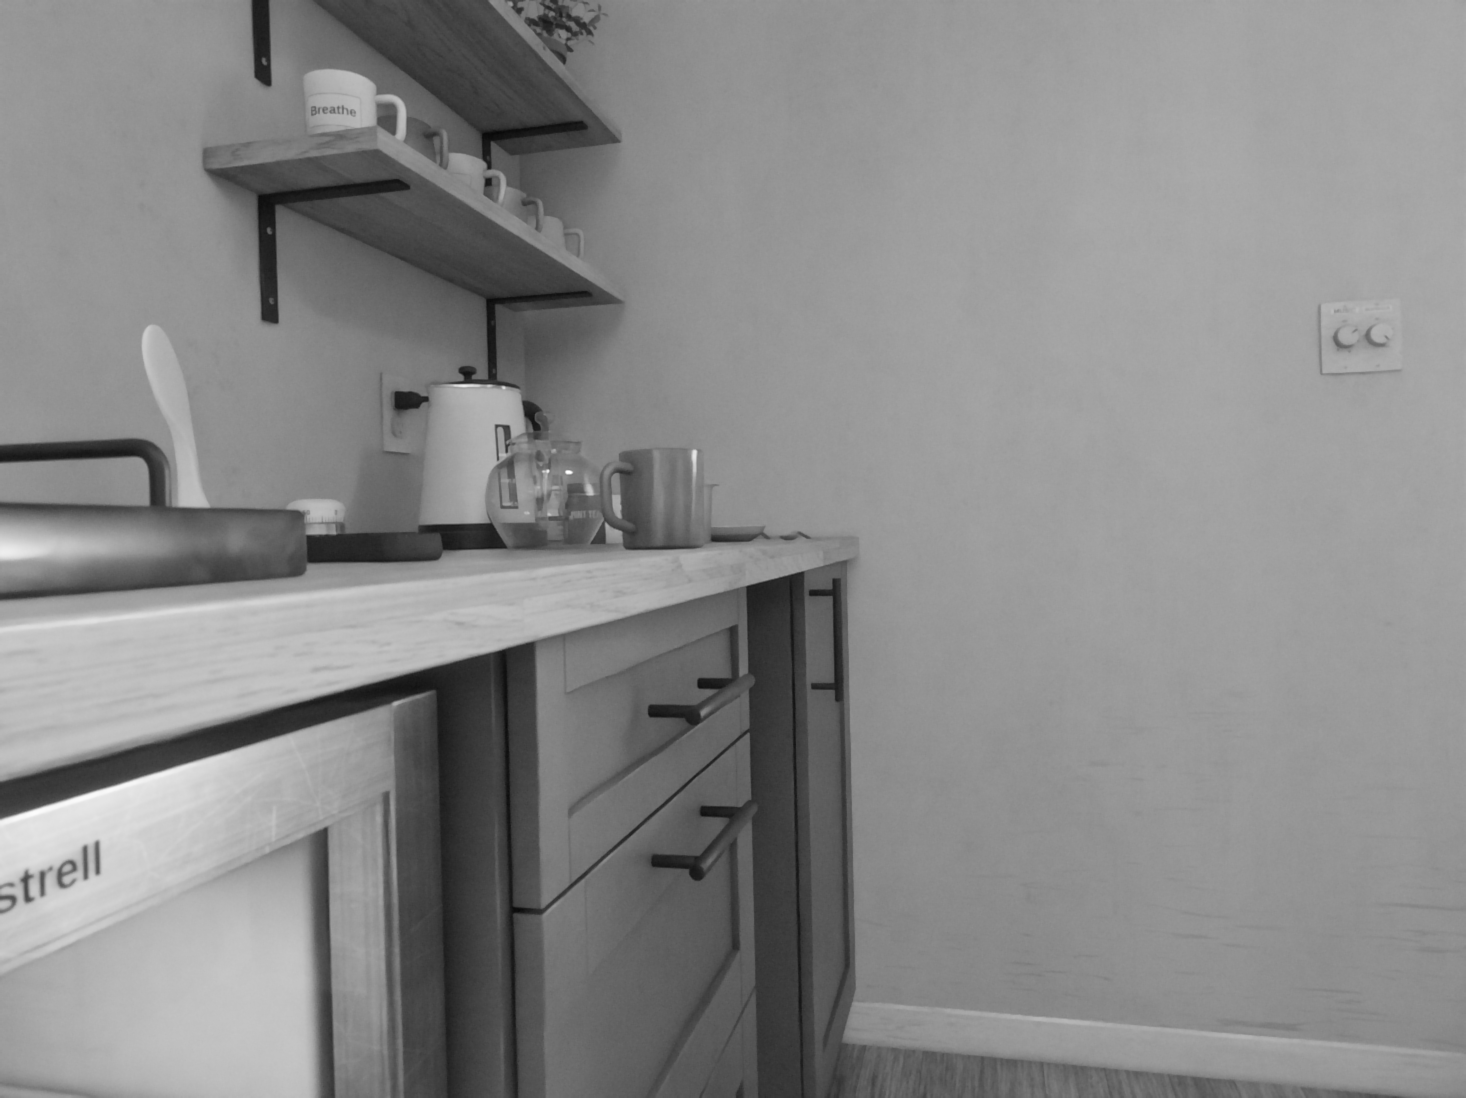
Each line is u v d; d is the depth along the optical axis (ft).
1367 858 5.306
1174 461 5.486
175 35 3.621
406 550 2.271
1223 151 5.399
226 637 0.946
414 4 4.419
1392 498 5.246
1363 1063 5.294
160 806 1.150
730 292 6.041
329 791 1.446
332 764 1.453
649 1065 2.391
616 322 6.211
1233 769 5.448
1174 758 5.516
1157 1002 5.561
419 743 1.676
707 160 6.057
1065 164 5.586
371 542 2.275
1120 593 5.564
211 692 0.927
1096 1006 5.636
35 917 0.996
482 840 1.759
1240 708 5.434
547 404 6.327
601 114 5.717
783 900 4.462
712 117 6.045
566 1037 1.863
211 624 0.928
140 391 3.440
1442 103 5.157
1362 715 5.298
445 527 4.241
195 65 3.711
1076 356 5.593
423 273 5.213
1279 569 5.376
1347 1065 5.310
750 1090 3.270
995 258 5.683
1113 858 5.600
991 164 5.678
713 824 2.893
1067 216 5.589
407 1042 1.625
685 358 6.113
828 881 5.117
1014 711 5.707
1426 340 5.195
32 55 3.068
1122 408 5.542
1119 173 5.522
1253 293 5.379
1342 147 5.267
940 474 5.776
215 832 1.231
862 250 5.854
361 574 1.526
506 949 1.780
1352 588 5.297
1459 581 5.182
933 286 5.765
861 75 5.835
